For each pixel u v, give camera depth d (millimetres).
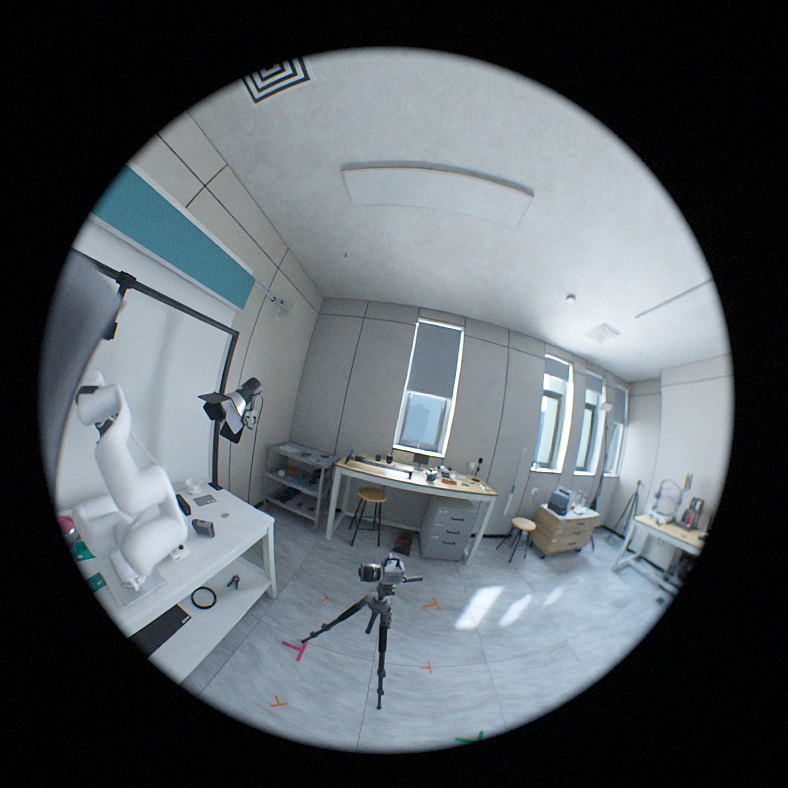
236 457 1439
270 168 562
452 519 1555
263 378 1701
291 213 1014
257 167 524
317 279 2035
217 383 1145
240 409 781
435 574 1359
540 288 1274
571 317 1408
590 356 1878
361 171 658
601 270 702
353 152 534
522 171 416
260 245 1114
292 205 932
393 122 334
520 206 629
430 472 1730
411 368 2367
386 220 1086
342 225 1173
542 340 2121
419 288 1933
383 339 2349
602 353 1646
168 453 698
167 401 688
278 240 1276
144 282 369
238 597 544
